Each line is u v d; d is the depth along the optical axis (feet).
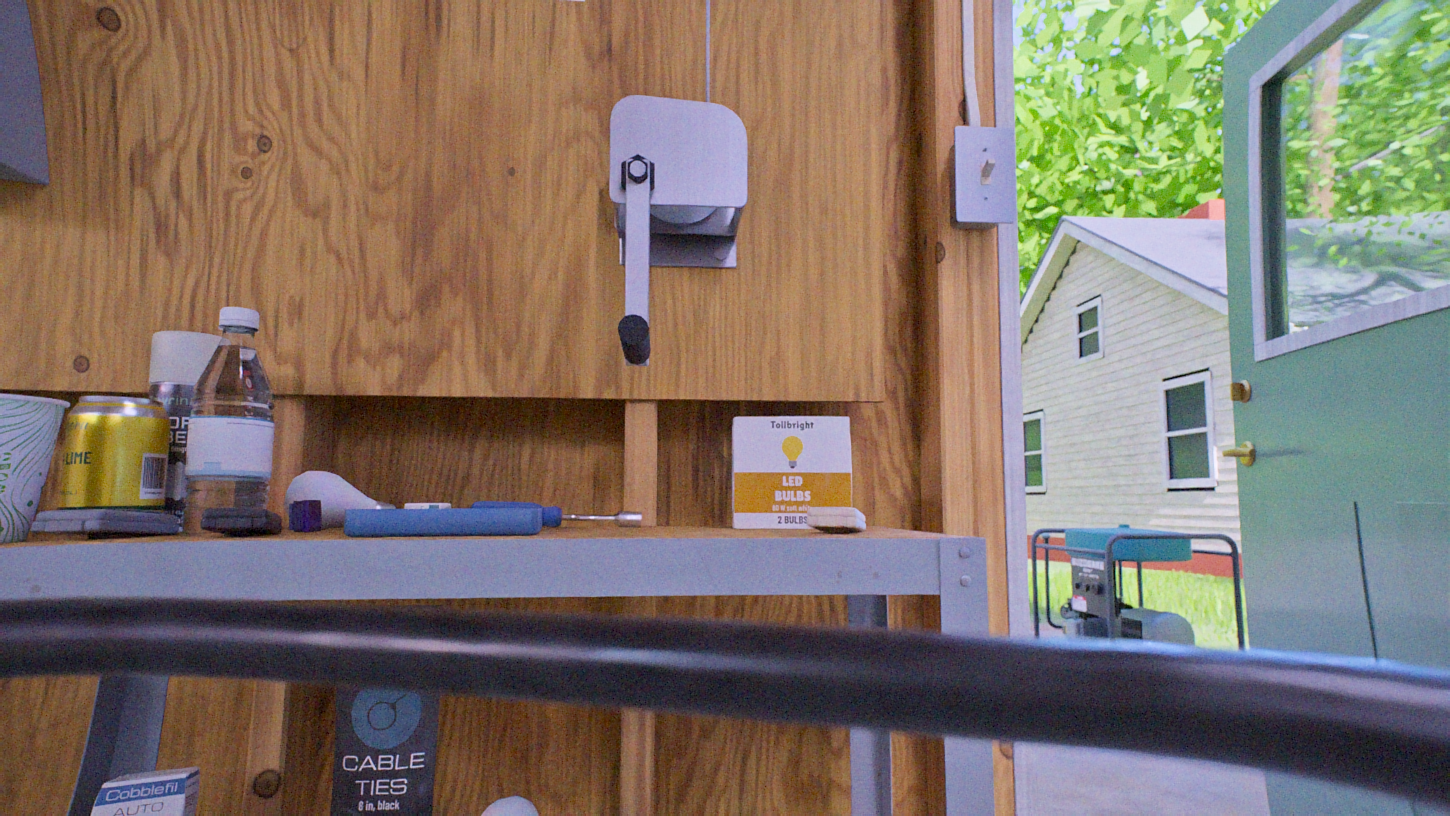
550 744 3.314
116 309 3.007
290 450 3.050
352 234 3.096
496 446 3.399
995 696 0.461
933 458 3.353
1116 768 8.501
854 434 3.524
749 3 3.300
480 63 3.191
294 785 3.052
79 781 2.772
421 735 2.777
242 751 3.224
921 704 0.474
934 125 3.394
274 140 3.103
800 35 3.306
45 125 3.047
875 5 3.342
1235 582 11.234
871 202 3.269
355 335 3.064
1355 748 0.413
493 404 3.413
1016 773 3.160
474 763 3.285
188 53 3.107
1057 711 0.451
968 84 3.353
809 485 2.753
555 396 3.103
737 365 3.169
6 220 3.010
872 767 3.080
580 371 3.119
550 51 3.218
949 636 0.493
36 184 3.027
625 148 2.797
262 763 2.951
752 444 2.765
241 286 3.047
